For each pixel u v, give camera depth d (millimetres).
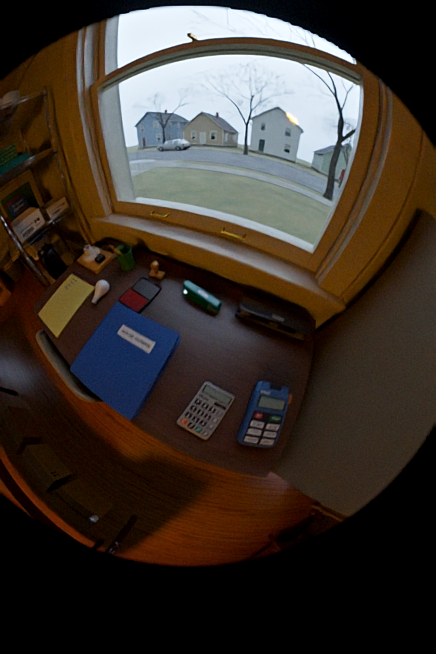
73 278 663
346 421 163
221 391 384
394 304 170
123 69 148
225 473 573
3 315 1285
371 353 205
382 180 119
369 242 236
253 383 402
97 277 670
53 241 938
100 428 764
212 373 430
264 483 456
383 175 109
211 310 555
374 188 150
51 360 396
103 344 438
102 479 457
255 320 520
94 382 362
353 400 186
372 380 160
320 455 152
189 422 330
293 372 407
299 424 328
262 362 441
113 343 442
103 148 470
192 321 538
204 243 553
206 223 570
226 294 604
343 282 362
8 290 1465
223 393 380
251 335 500
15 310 1357
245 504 335
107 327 474
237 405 366
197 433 310
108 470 532
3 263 1357
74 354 448
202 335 507
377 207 169
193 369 439
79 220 834
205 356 464
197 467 621
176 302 586
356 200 227
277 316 478
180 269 686
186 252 655
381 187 131
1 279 1337
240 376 419
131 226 645
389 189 116
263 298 588
